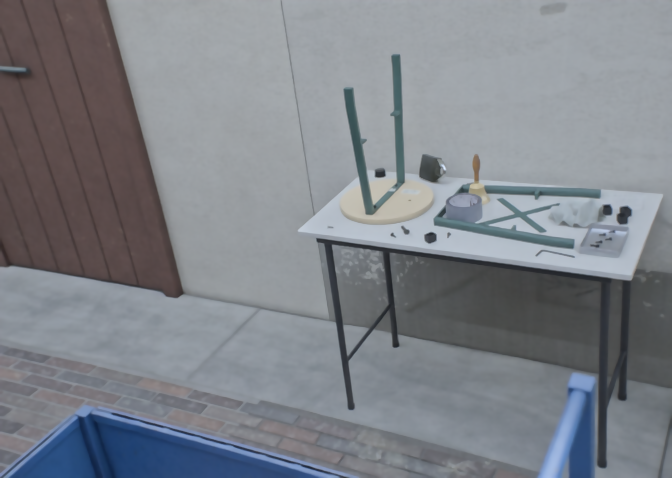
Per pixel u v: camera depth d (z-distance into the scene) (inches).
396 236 94.65
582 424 45.18
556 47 95.21
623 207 92.87
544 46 95.77
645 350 108.96
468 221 95.16
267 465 61.38
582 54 94.28
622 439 102.27
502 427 106.14
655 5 88.68
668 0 87.94
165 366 127.24
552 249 87.75
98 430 70.39
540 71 97.34
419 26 101.61
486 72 100.41
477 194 99.42
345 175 117.70
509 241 90.43
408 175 110.46
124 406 119.57
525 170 104.23
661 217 99.24
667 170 96.24
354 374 119.56
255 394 118.12
